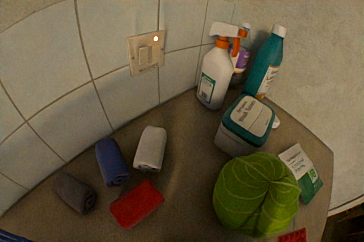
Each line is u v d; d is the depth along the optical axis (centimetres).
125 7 16.1
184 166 28.5
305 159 28.2
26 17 5.4
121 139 31.0
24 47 7.6
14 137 11.1
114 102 27.4
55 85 15.1
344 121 27.5
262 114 29.2
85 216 18.0
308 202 21.5
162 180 25.9
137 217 16.9
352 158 26.9
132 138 31.6
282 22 30.2
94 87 21.6
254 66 31.9
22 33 6.2
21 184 13.7
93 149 28.0
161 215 21.3
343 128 28.4
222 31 26.2
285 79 40.6
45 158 18.6
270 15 31.5
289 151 31.4
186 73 40.0
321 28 21.4
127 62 24.0
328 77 27.5
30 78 10.8
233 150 29.1
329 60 24.7
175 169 27.8
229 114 27.9
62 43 12.5
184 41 31.1
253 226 13.2
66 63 14.9
